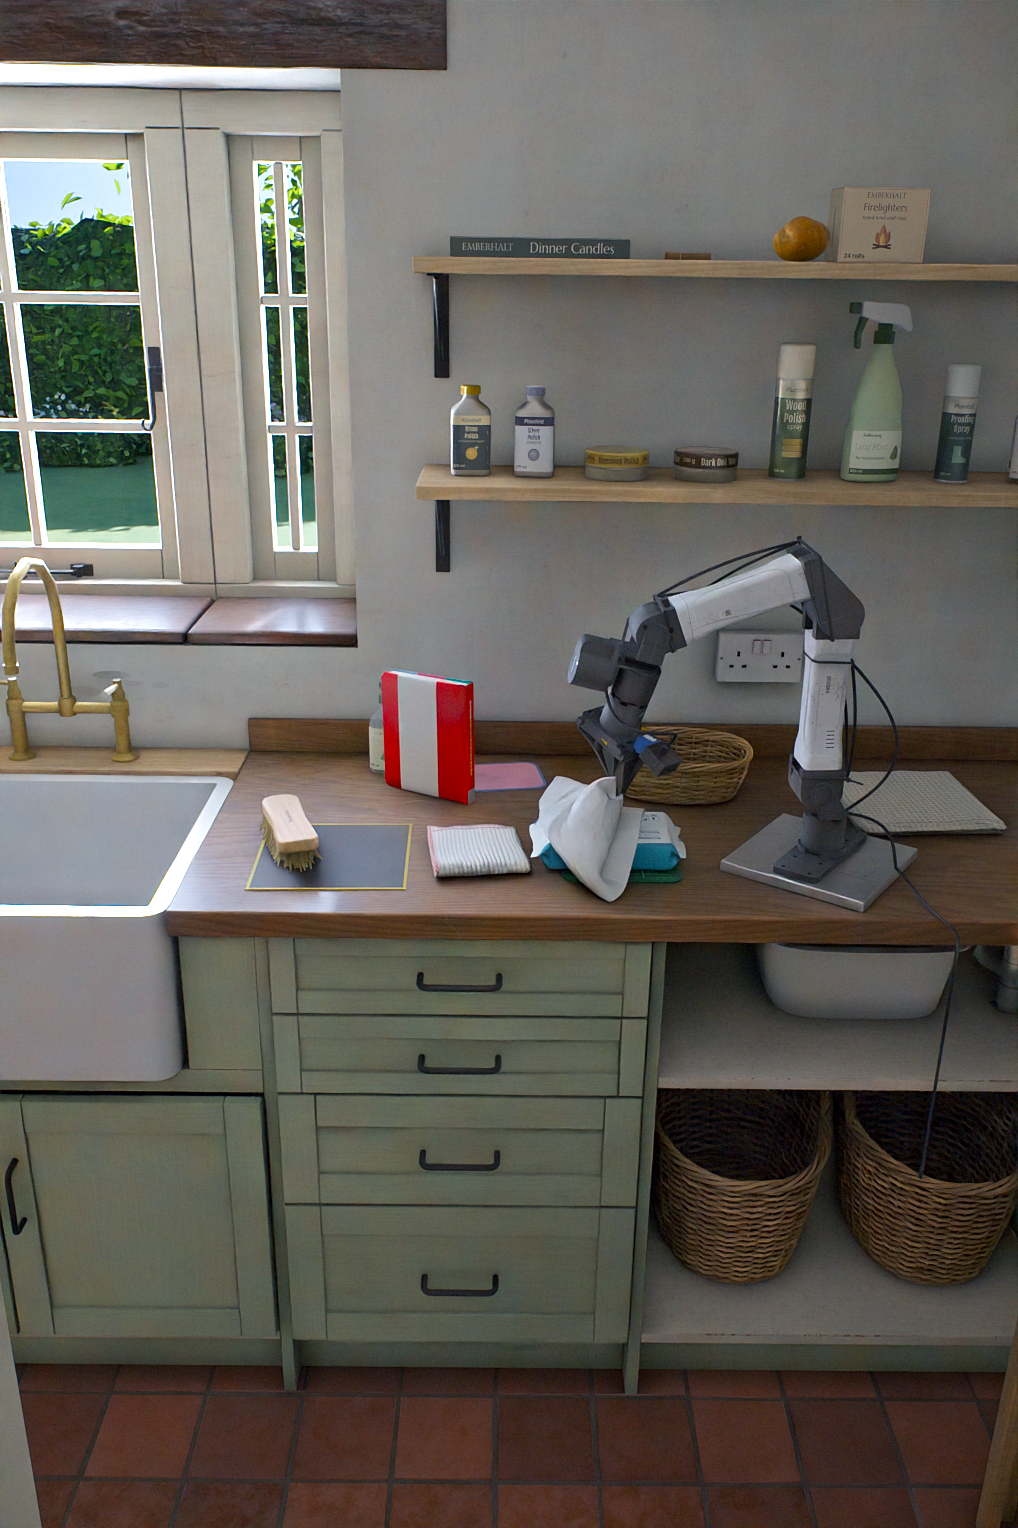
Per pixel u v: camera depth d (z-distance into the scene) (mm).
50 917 1749
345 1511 1916
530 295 2049
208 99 2173
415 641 2257
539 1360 2161
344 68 1931
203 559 2460
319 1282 2009
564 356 2083
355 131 1963
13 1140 1910
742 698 2296
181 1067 1878
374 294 2048
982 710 2305
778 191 1994
